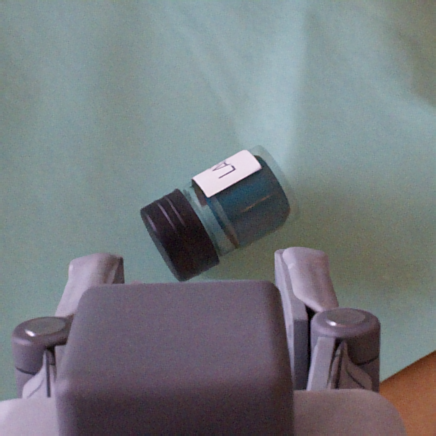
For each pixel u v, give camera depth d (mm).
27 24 368
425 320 368
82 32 370
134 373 153
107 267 285
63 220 362
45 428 182
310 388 222
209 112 371
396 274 369
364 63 372
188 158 369
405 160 370
